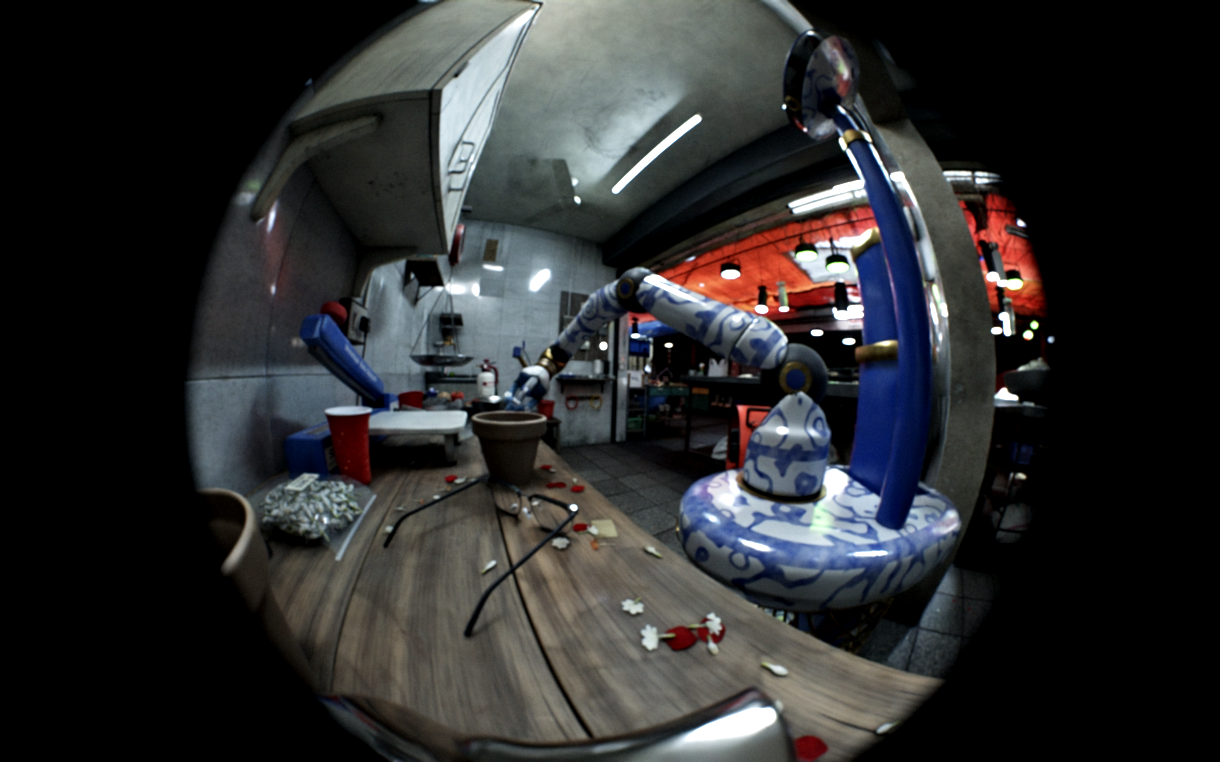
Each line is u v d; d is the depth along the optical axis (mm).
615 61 678
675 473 2417
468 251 2461
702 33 382
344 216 276
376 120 103
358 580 99
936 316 498
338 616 56
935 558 108
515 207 2324
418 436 545
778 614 472
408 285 976
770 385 336
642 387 3874
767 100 780
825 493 293
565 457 2816
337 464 215
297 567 62
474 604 128
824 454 290
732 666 86
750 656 90
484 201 2111
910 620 267
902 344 177
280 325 172
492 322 2713
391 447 427
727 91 811
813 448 285
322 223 214
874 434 297
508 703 58
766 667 78
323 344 222
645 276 465
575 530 249
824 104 154
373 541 155
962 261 241
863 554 156
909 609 301
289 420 213
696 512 310
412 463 362
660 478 2289
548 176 1869
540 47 508
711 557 253
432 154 238
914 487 154
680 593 159
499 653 92
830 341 6528
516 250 2757
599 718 58
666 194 2152
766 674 72
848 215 1599
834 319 4653
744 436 1368
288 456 155
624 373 3659
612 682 83
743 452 1339
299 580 53
